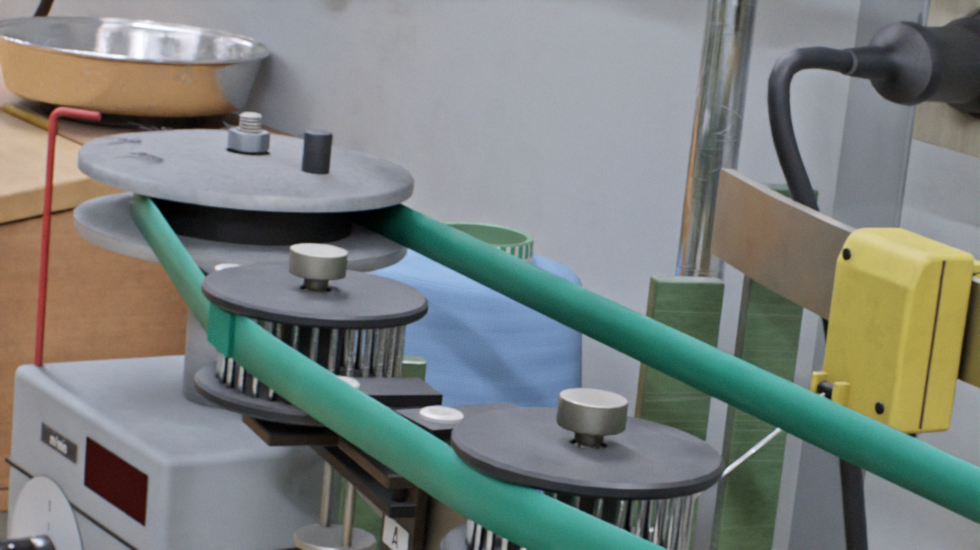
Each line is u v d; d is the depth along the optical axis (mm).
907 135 1025
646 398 901
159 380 953
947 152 1010
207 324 757
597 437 621
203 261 868
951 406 771
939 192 1015
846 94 1054
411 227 909
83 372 951
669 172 1148
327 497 779
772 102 852
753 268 879
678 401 905
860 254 773
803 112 1075
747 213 885
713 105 1017
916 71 877
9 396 1246
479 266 871
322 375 679
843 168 1055
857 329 773
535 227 1231
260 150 915
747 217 885
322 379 679
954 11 924
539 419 640
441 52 1285
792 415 730
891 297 758
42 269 943
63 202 1232
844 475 881
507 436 621
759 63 1095
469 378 1067
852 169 1051
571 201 1207
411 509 726
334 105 1369
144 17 1536
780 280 860
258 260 871
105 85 1316
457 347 1065
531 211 1232
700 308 899
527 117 1231
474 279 874
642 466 610
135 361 975
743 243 888
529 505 596
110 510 894
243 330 725
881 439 697
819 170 1070
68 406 916
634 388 1177
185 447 874
